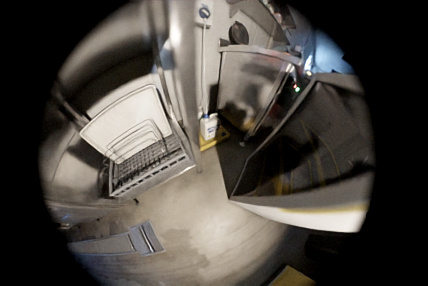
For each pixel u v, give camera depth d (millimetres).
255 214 510
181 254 320
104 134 259
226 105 781
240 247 360
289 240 292
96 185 210
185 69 91
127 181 380
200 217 509
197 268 251
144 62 248
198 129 247
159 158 488
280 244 298
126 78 256
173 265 245
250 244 365
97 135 222
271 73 254
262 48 169
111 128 279
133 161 468
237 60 355
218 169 725
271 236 372
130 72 243
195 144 306
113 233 255
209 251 352
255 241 374
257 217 494
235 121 795
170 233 415
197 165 508
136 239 316
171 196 580
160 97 553
